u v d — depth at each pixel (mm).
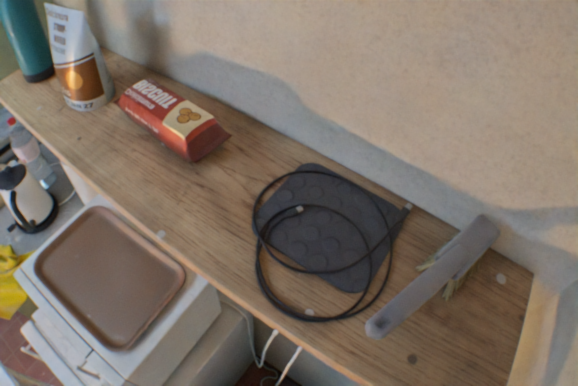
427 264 377
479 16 269
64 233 851
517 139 319
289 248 402
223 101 563
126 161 471
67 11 428
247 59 472
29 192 997
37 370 1537
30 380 949
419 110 371
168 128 446
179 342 841
